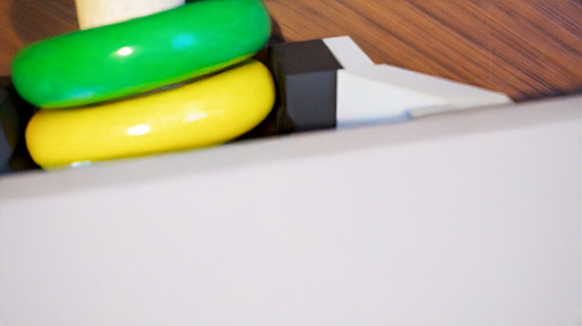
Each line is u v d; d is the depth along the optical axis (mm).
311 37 100
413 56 102
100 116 65
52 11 98
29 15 98
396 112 70
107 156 65
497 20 100
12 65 68
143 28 61
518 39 101
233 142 107
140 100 66
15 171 75
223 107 68
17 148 78
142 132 64
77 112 67
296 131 81
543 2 99
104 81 62
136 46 61
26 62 65
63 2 97
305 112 79
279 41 101
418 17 99
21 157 78
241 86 71
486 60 103
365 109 75
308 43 87
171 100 66
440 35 101
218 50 66
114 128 64
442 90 66
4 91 75
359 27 100
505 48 102
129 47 61
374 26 100
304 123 80
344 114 79
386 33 100
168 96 66
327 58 80
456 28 100
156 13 63
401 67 103
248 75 74
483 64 103
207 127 67
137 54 61
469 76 104
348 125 79
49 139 67
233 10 67
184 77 65
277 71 86
